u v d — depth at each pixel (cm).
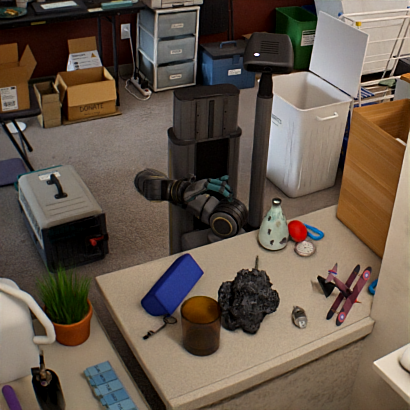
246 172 358.1
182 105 187.1
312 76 360.3
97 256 267.3
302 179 337.5
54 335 111.6
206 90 194.3
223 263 145.5
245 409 122.4
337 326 131.2
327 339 127.2
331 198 345.0
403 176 119.2
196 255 146.6
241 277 121.5
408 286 123.3
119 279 134.2
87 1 373.4
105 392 112.4
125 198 317.0
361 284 137.1
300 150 326.7
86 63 416.1
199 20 470.7
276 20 519.8
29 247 267.6
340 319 131.5
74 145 357.2
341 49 338.9
